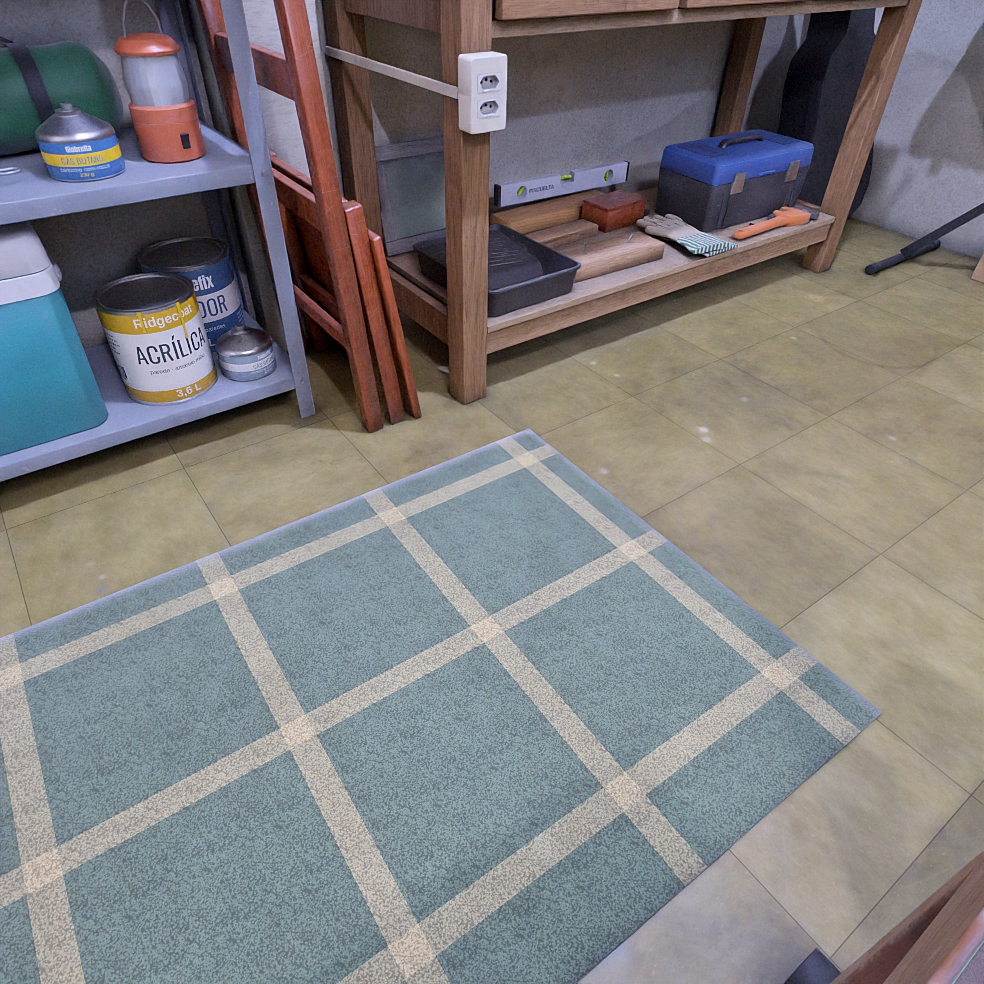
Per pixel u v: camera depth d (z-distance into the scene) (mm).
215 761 862
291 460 1336
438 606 1060
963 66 2059
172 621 1027
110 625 1019
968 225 2199
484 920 733
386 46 1486
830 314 1876
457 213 1242
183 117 1090
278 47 1301
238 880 758
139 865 767
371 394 1354
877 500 1281
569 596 1081
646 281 1635
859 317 1866
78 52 1095
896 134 2271
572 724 911
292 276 1531
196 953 704
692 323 1818
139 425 1247
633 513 1234
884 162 2331
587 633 1027
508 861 779
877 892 765
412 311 1570
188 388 1294
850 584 1118
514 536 1182
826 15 2038
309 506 1235
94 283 1401
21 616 1033
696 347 1718
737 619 1053
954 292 2005
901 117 2241
